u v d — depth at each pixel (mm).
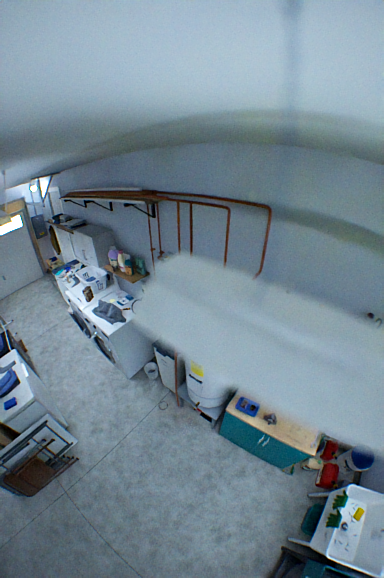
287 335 188
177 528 1138
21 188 3547
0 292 3878
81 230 2444
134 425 2076
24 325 3284
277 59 154
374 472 1118
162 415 2222
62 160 1226
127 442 1887
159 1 66
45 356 2754
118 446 1829
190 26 103
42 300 4017
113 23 83
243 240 1400
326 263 1108
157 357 2200
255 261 1422
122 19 80
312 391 158
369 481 1091
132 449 1824
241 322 215
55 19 56
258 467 1687
